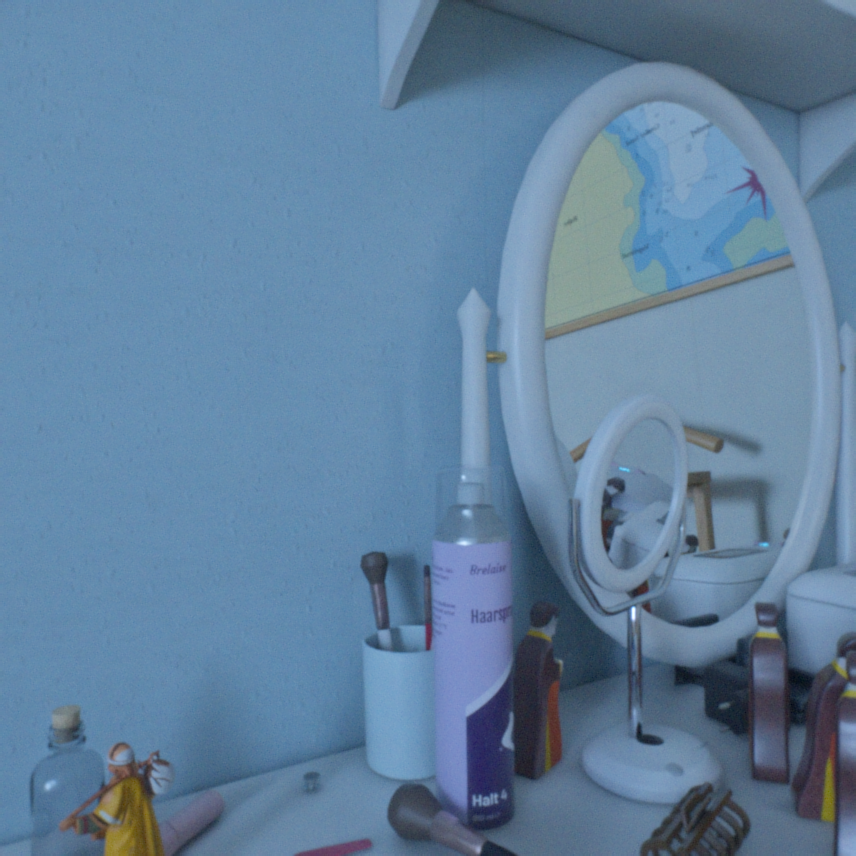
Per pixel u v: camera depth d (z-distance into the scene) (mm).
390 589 634
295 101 585
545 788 529
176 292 538
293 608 588
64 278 500
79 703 507
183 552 543
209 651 553
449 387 663
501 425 694
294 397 587
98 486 512
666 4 677
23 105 486
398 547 637
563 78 730
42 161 492
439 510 659
